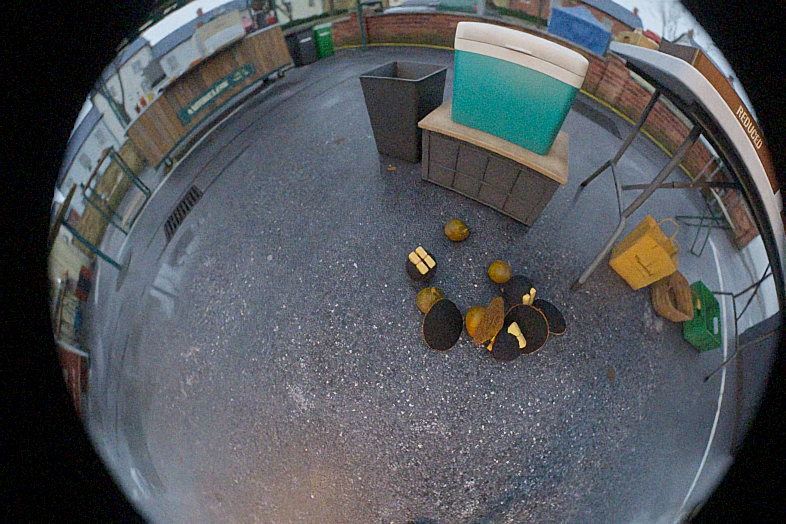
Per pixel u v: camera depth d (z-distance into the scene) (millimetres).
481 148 610
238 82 1503
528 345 543
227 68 1229
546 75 342
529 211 709
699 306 477
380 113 739
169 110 878
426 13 1796
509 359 510
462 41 365
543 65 323
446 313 583
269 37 1373
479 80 452
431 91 660
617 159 560
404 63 696
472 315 567
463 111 570
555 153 570
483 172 681
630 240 593
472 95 506
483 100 503
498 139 583
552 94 377
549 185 571
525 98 431
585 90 1752
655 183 313
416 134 769
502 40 318
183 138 1274
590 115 1396
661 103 1022
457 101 548
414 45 2284
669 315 533
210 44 795
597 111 1514
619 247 669
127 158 1338
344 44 2684
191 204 982
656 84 232
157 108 705
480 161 655
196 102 1157
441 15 1765
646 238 485
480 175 705
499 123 544
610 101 1594
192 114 1204
